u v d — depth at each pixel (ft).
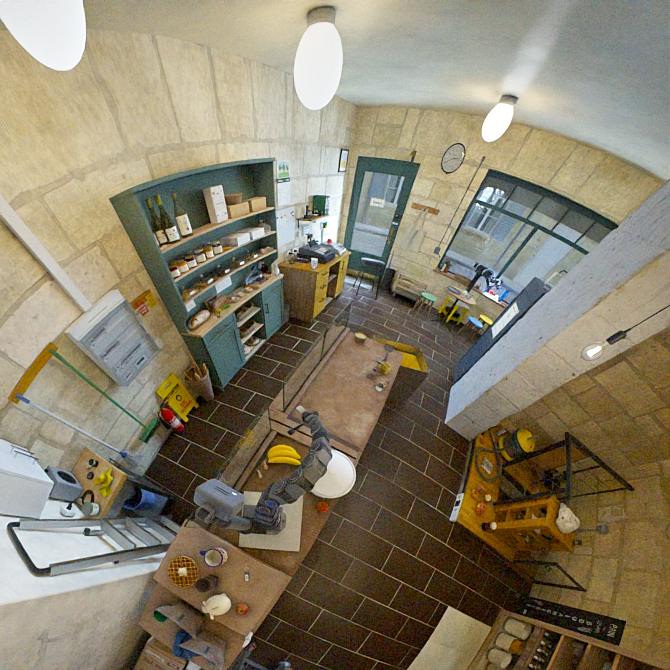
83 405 3.869
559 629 2.582
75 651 2.311
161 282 3.006
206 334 4.933
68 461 4.258
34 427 2.968
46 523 2.496
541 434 4.636
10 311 1.303
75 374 3.207
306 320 8.028
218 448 7.299
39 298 1.522
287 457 3.682
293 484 1.894
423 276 6.436
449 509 6.243
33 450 3.177
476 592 5.595
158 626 3.645
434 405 6.901
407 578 6.048
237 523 2.213
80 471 4.400
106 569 2.914
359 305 8.192
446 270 5.374
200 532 3.509
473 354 5.342
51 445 3.595
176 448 7.459
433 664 5.302
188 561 3.409
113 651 3.658
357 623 5.974
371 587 6.132
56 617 1.786
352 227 5.469
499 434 5.862
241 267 3.945
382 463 6.729
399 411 6.977
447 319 7.466
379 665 5.596
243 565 3.365
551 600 3.935
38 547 2.103
